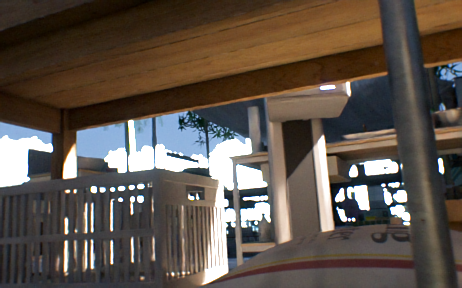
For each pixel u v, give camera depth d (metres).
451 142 2.509
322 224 1.705
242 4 0.797
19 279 1.026
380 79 5.973
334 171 2.510
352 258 0.754
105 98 1.505
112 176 0.972
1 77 1.038
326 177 1.746
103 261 1.348
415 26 0.514
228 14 0.806
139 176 0.945
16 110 1.415
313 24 1.036
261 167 2.697
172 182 0.978
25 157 10.242
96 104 1.557
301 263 0.785
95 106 1.557
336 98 1.514
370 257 0.743
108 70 1.250
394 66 0.511
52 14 0.917
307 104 1.567
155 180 0.928
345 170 2.779
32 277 1.190
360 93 6.222
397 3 0.518
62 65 0.984
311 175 1.746
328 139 8.279
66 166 1.561
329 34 1.096
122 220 1.347
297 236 1.708
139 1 0.886
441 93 7.889
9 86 1.332
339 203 13.666
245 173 26.909
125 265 0.924
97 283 0.941
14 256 1.044
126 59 1.178
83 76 1.285
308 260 0.783
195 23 0.833
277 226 1.730
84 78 1.302
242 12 0.795
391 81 0.515
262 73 1.309
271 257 0.825
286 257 0.808
